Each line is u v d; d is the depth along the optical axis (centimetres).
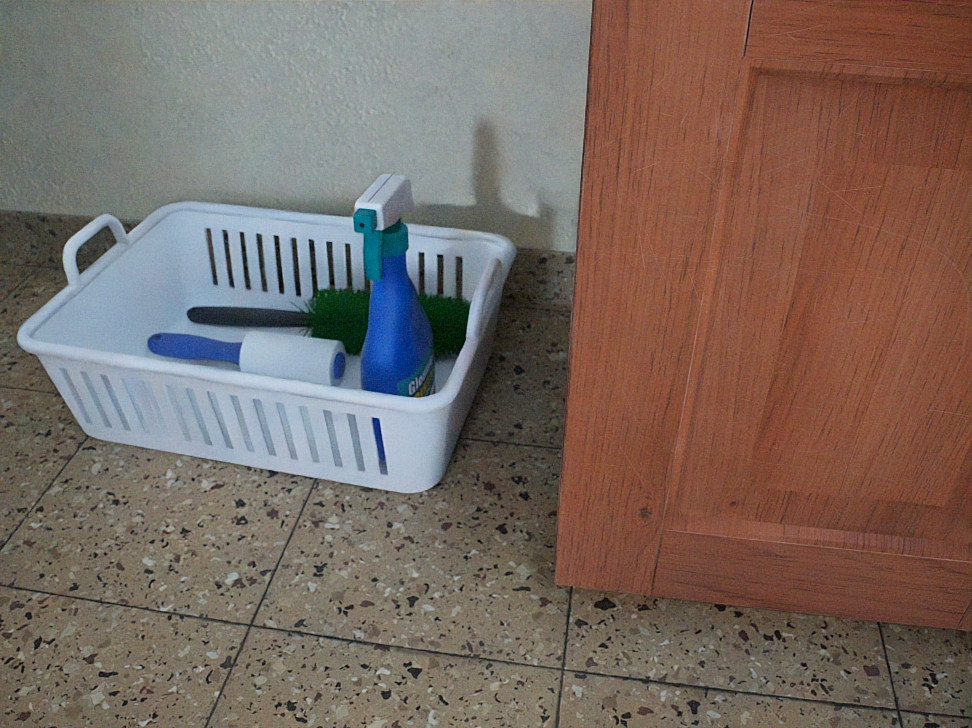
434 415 73.1
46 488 80.5
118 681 64.0
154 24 94.4
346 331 95.4
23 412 89.5
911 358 47.1
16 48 98.6
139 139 103.3
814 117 40.7
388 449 76.0
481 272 96.2
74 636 67.1
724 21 38.3
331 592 71.1
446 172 99.7
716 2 37.9
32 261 115.4
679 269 46.0
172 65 97.0
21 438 86.2
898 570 56.6
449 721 61.7
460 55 91.4
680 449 53.5
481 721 61.7
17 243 114.5
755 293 46.7
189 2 92.4
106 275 90.1
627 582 61.3
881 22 37.2
